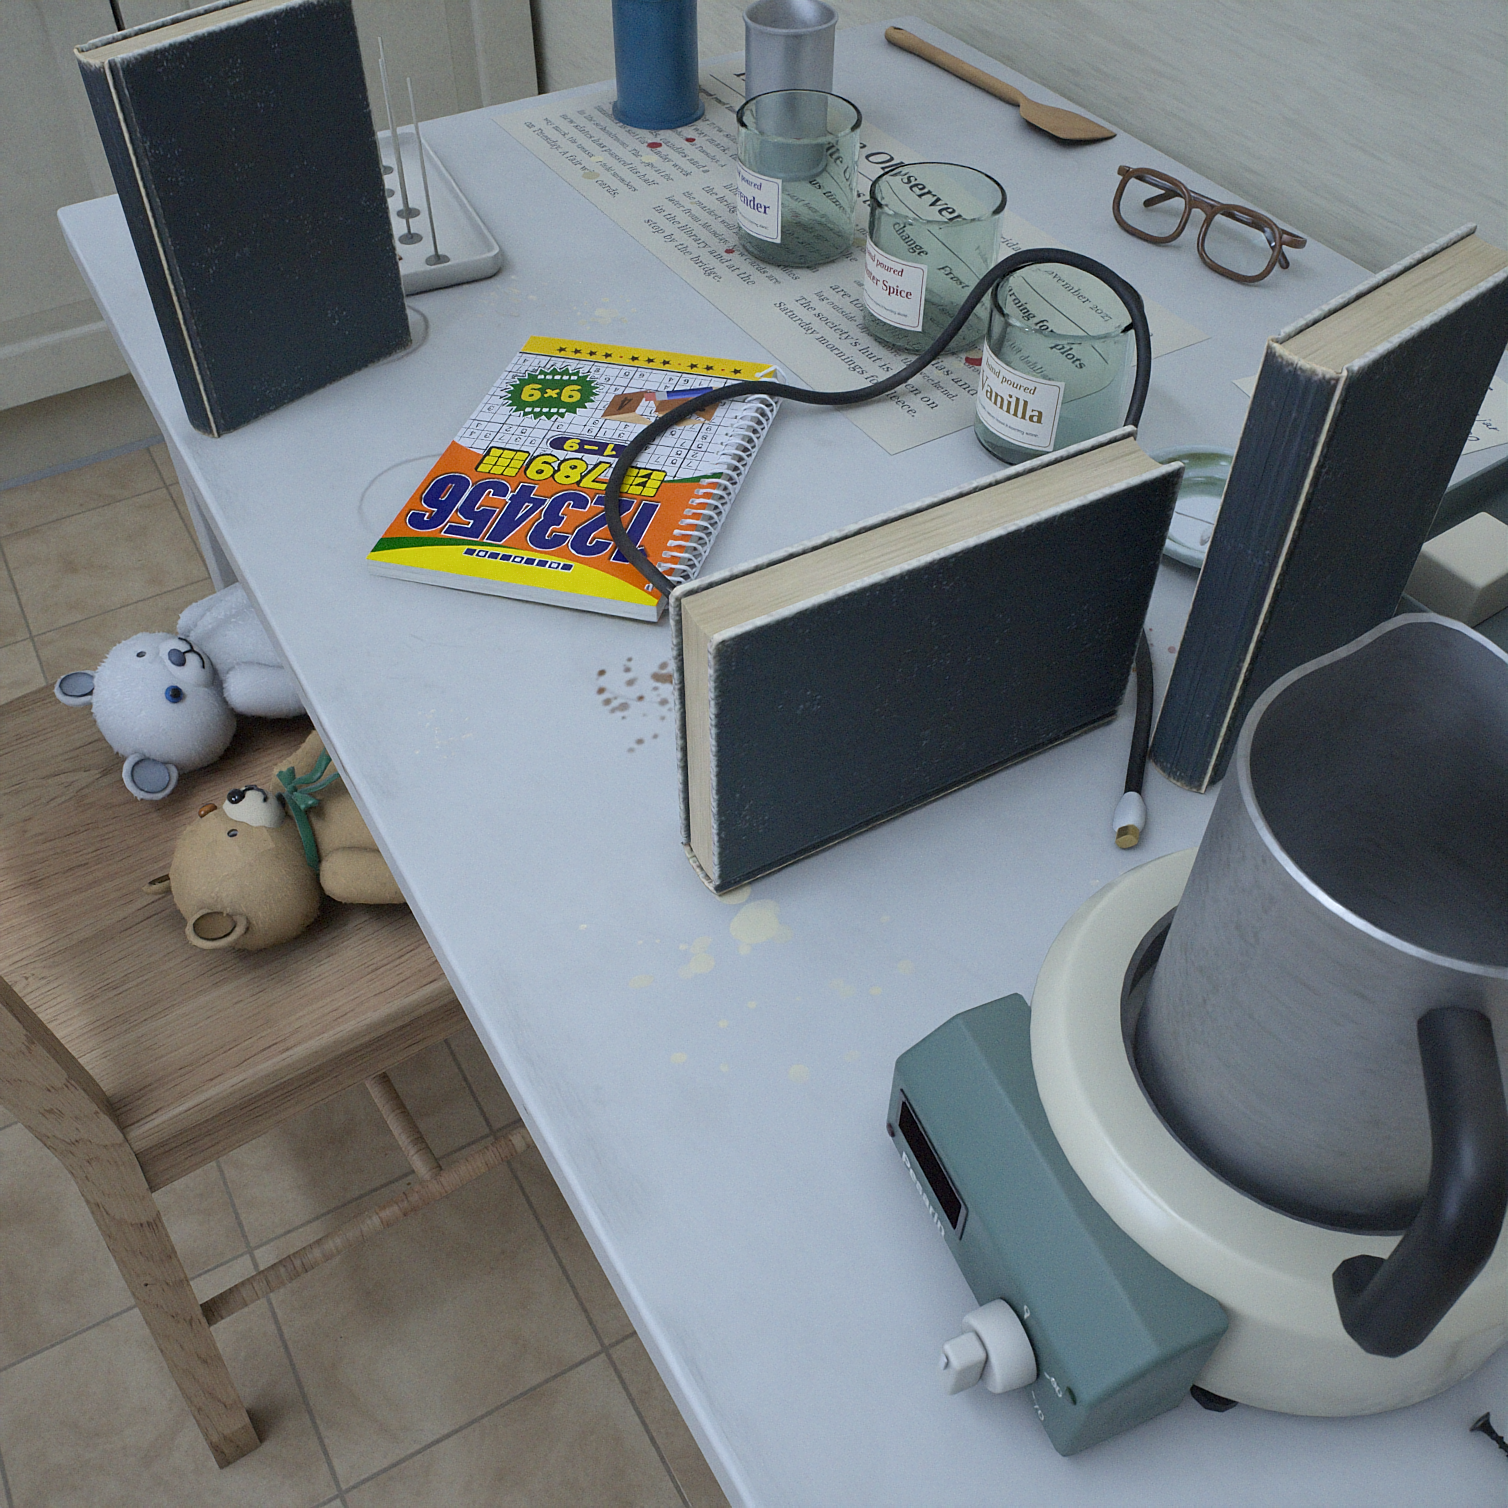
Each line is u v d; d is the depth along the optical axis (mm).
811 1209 466
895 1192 470
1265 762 392
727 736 488
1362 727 408
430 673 638
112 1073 834
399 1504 1092
